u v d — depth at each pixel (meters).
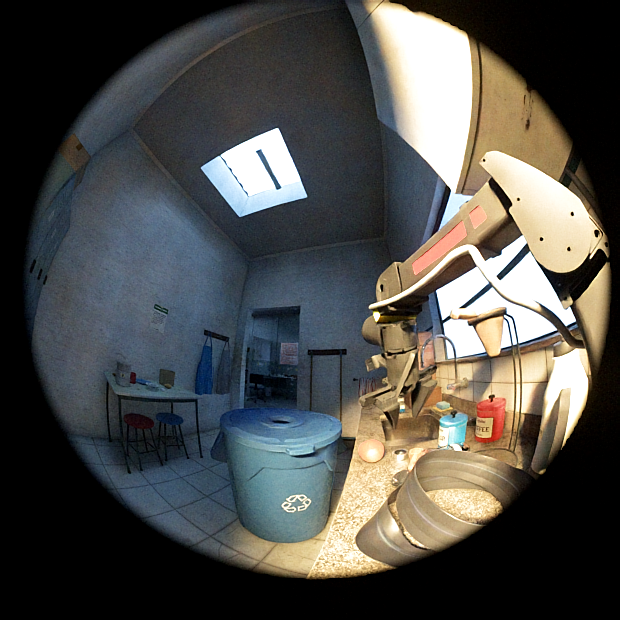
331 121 1.221
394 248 2.260
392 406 0.209
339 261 2.878
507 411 0.229
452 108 0.106
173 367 1.522
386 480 0.222
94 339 0.648
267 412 0.947
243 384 2.471
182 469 0.627
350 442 1.652
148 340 1.283
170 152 1.232
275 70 0.693
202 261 2.262
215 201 2.093
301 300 2.760
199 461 0.862
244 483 0.415
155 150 1.117
